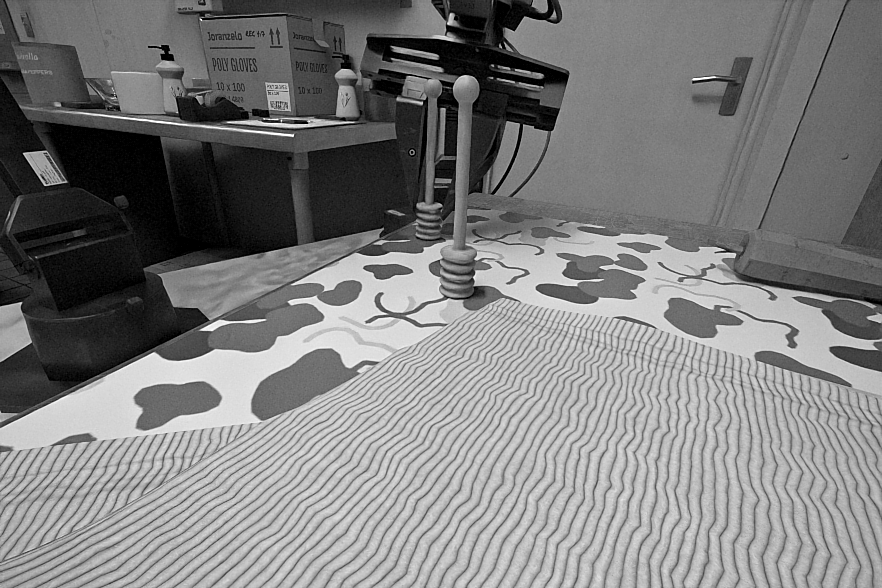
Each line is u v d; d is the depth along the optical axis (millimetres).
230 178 2081
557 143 1502
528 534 105
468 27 281
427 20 1385
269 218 2067
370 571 95
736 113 1251
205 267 732
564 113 1455
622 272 278
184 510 107
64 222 420
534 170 616
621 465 126
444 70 324
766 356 193
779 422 144
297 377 166
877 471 125
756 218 1183
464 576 95
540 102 293
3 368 449
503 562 98
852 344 205
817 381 166
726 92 1239
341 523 105
